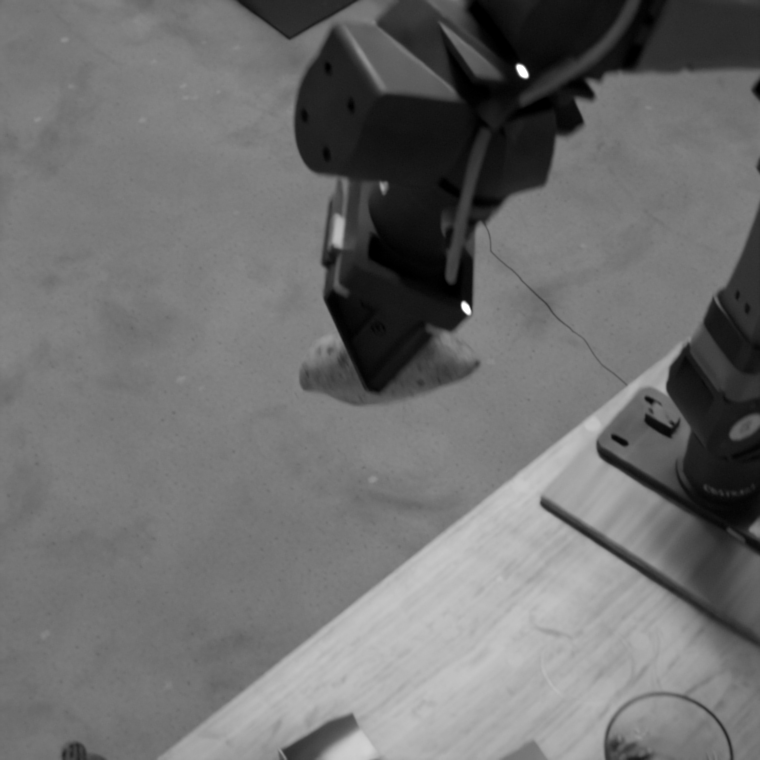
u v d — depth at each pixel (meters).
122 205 2.484
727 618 1.099
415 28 0.717
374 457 2.175
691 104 2.636
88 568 2.061
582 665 1.084
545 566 1.134
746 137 2.585
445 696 1.069
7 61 2.704
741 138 2.583
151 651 1.984
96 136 2.585
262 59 2.708
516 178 0.761
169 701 1.940
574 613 1.110
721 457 1.111
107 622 2.010
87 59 2.707
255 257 2.413
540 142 0.743
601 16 0.709
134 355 2.290
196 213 2.473
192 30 2.757
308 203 2.487
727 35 0.747
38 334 2.315
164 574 2.055
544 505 1.168
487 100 0.703
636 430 1.187
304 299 2.359
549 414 2.222
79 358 2.286
